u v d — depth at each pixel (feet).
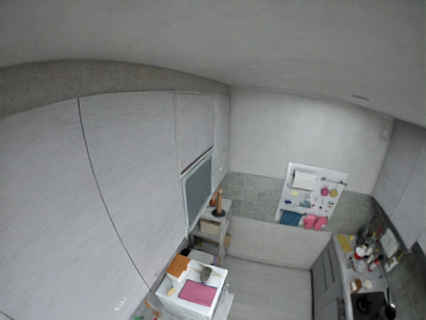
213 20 0.538
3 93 0.321
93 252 1.052
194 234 5.951
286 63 1.199
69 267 0.809
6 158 0.401
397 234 2.185
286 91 3.851
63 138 0.746
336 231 5.033
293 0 0.285
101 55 0.794
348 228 4.763
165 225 2.189
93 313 0.945
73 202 0.878
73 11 0.235
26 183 0.537
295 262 6.490
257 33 0.650
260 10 0.406
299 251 6.119
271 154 4.878
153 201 1.846
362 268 3.313
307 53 0.795
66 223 0.821
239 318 4.756
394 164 2.731
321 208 4.886
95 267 1.060
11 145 0.420
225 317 2.969
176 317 2.949
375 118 2.973
